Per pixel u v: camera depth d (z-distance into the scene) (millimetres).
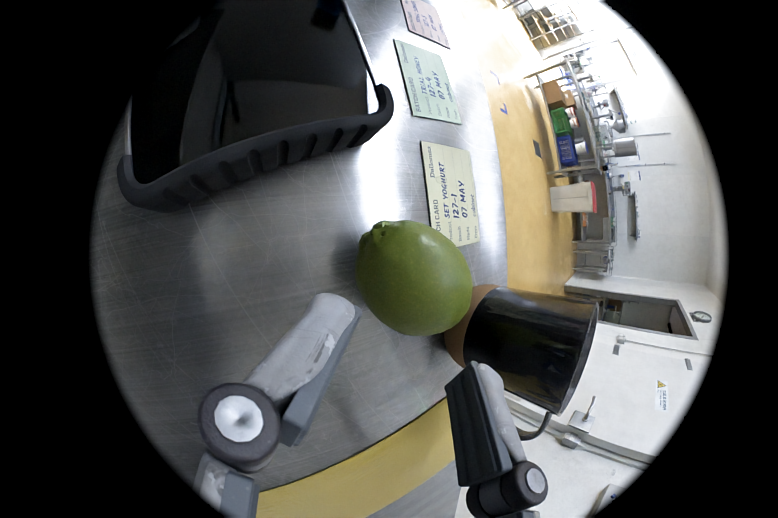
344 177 120
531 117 2298
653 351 993
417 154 150
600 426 621
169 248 64
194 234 73
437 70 155
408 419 162
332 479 114
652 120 1744
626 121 2158
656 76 1201
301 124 72
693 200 1431
